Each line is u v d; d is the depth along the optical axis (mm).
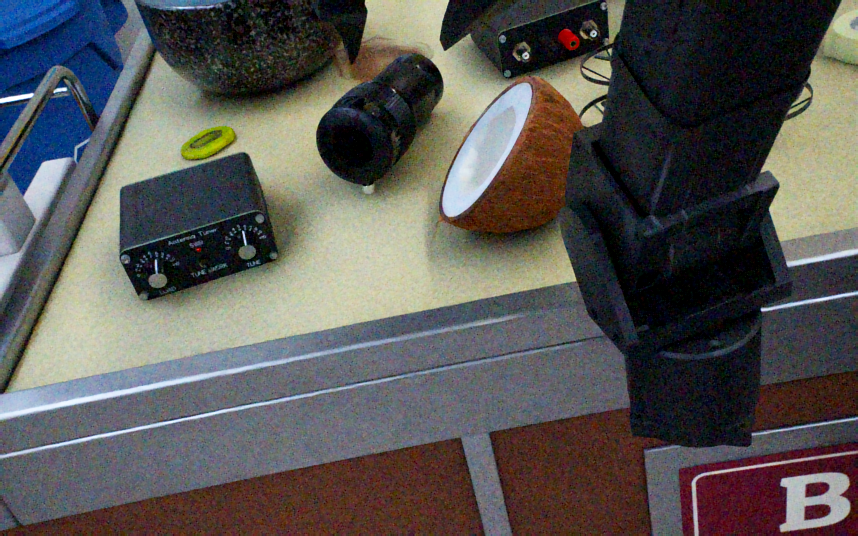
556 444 563
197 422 526
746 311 406
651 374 417
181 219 615
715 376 406
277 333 565
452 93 781
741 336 403
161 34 808
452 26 616
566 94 738
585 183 395
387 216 647
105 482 549
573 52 783
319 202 681
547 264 567
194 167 671
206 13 772
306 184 706
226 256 618
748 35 286
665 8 292
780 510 606
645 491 594
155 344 581
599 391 532
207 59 800
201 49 794
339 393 520
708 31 280
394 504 586
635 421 440
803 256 487
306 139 766
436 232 619
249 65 801
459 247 600
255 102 844
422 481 575
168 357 568
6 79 1665
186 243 605
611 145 369
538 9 775
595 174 381
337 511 587
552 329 502
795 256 489
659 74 312
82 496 555
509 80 779
